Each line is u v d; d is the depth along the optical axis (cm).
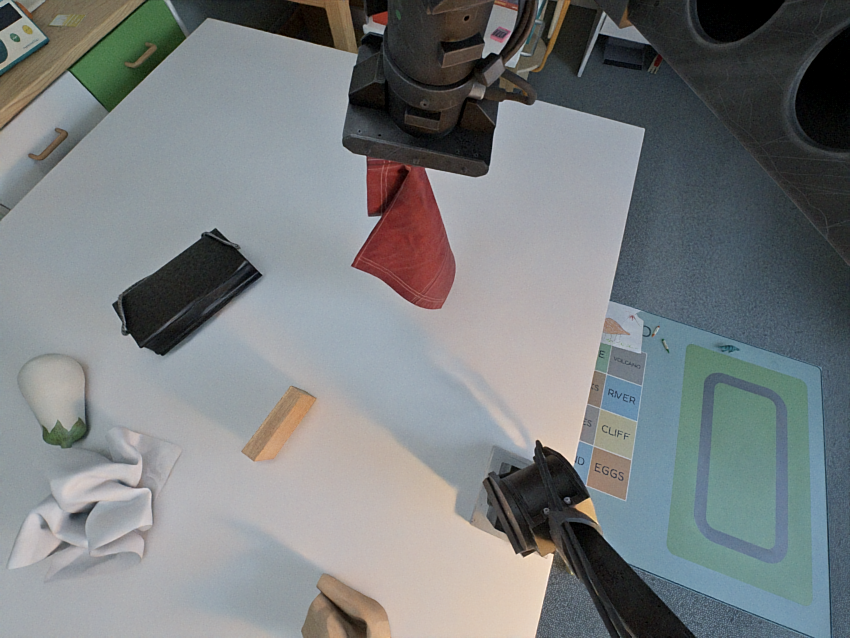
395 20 17.1
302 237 69.2
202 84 86.6
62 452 48.4
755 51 5.5
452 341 60.9
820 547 113.9
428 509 51.2
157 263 67.2
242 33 94.3
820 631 105.5
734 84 6.0
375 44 25.1
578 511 31.2
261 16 181.9
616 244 68.2
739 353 139.1
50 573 43.3
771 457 124.5
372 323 62.3
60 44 83.1
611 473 123.1
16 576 48.1
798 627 106.0
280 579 48.0
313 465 53.5
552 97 196.0
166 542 49.7
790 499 119.4
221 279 58.6
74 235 69.8
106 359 60.0
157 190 74.0
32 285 65.6
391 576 48.1
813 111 6.3
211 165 76.5
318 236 69.3
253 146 78.5
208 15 155.1
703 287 150.8
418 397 57.3
